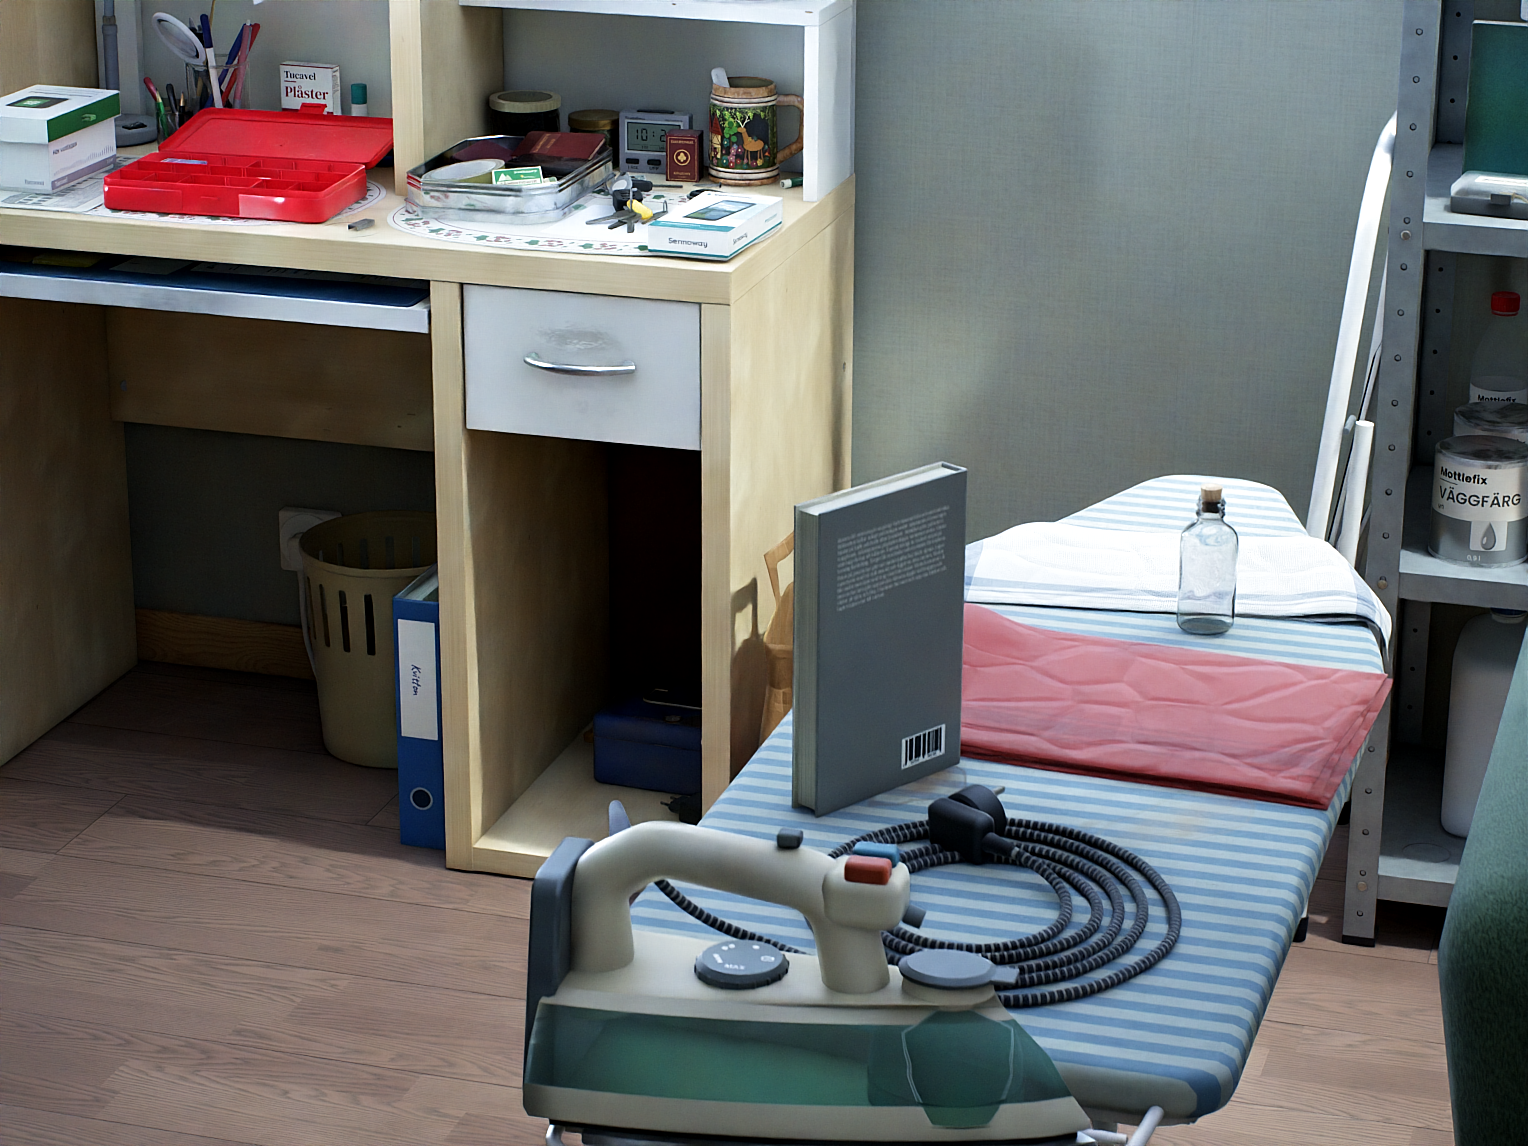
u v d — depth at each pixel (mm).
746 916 1928
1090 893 1945
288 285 3978
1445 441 3820
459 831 4088
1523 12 3934
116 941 3922
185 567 4706
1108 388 4241
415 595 4113
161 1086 3595
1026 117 4163
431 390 4440
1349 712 2203
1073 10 4104
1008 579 2455
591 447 4357
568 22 4239
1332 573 2454
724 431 3825
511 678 4161
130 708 4594
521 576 4158
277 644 4688
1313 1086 3607
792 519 4103
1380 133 4044
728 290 3771
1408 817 4046
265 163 4105
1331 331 4136
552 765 4326
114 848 4165
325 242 3895
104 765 4409
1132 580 2458
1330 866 4133
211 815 4261
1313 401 4170
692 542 4425
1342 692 2234
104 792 4327
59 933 3941
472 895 4044
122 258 4093
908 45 4177
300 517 4604
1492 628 3958
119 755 4441
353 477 4587
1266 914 1934
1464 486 3765
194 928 3956
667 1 4045
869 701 2065
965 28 4150
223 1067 3636
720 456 3836
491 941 3928
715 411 3821
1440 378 4099
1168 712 2207
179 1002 3778
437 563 4199
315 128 4219
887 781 2094
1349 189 4076
